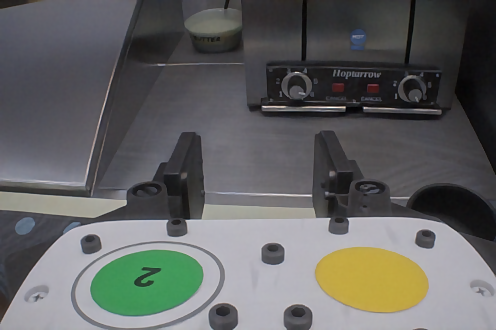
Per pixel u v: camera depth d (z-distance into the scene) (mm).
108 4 626
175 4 822
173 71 762
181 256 81
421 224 94
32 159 514
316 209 165
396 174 523
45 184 498
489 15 552
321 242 86
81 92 553
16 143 527
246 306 66
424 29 545
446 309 65
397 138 581
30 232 447
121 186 525
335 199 135
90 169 505
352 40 566
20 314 65
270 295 69
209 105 664
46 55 592
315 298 68
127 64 604
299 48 580
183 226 89
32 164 511
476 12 602
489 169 522
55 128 531
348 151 563
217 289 71
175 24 832
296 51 583
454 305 66
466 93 672
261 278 74
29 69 583
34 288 73
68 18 623
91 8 626
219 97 682
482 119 604
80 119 534
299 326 60
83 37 599
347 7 538
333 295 68
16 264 103
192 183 145
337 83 594
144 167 553
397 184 509
